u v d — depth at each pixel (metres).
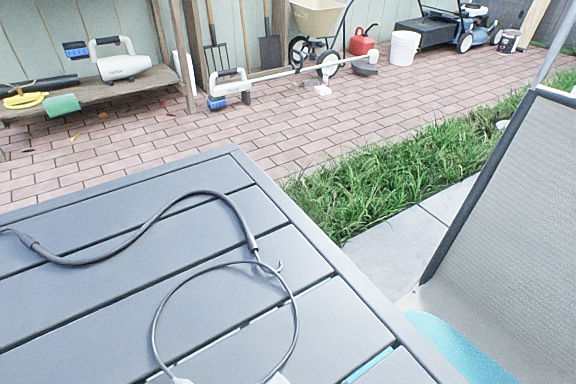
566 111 0.519
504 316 0.648
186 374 0.332
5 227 0.479
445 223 1.517
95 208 0.511
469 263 0.681
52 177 1.733
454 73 2.922
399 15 3.470
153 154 1.903
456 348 0.605
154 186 0.553
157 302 0.392
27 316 0.376
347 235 1.383
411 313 0.662
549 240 0.571
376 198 1.576
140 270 0.426
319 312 0.385
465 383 0.328
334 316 0.382
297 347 0.354
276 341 0.359
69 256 0.441
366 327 0.372
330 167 1.830
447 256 0.713
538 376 0.606
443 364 0.341
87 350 0.348
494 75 2.900
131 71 2.085
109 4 2.115
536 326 0.609
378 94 2.560
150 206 0.516
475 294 0.683
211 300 0.395
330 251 0.453
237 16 2.586
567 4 3.271
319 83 2.642
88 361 0.340
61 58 2.133
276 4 2.606
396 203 1.542
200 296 0.399
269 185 0.557
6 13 1.890
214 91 2.193
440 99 2.513
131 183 0.559
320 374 0.334
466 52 3.366
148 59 2.130
